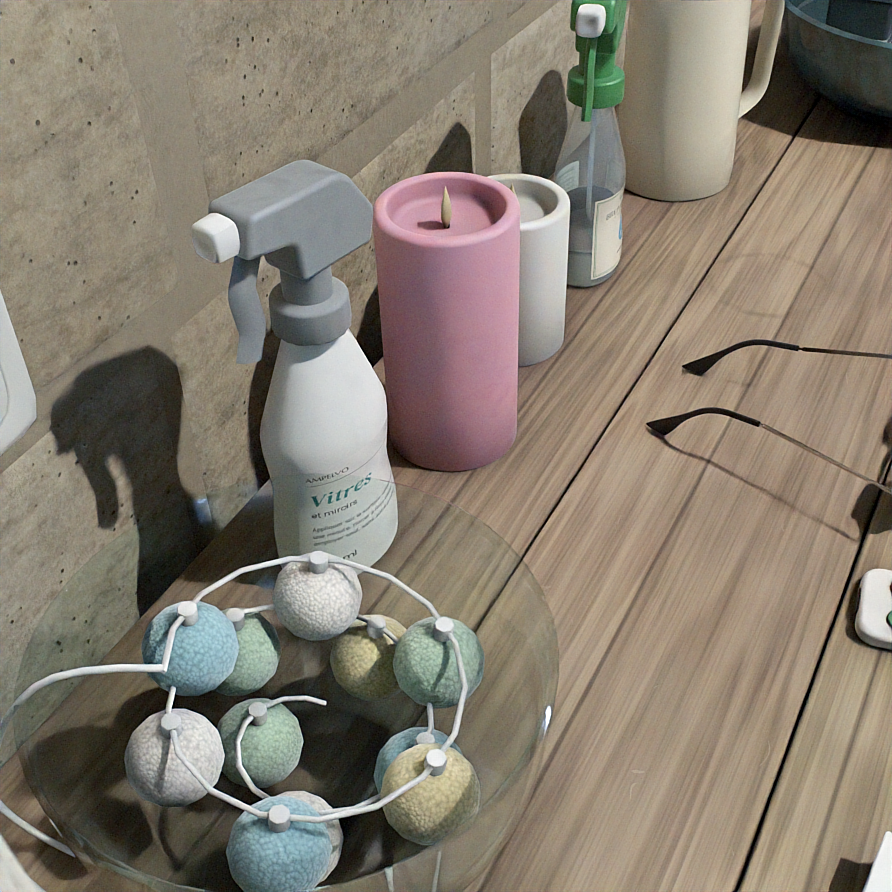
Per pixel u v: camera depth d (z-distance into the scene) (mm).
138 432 579
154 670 421
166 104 529
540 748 519
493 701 539
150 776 437
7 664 541
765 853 478
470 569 602
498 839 486
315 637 487
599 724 527
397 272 581
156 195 540
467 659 468
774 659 552
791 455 660
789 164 916
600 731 525
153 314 565
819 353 731
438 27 734
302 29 604
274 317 508
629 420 687
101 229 513
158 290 562
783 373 716
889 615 556
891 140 941
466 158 827
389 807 430
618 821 491
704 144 849
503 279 587
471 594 589
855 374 713
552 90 929
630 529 620
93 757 523
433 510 635
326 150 660
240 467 671
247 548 618
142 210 534
